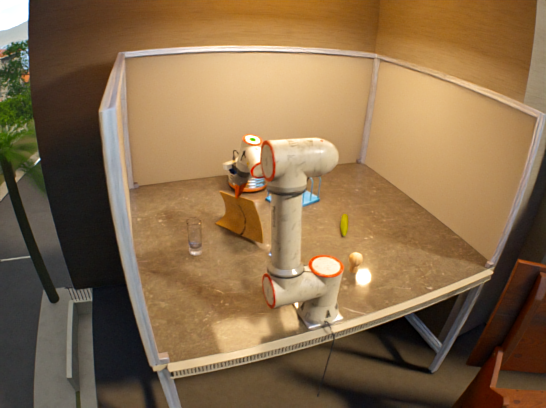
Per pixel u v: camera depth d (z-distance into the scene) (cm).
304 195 208.6
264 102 214.5
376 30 234.2
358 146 256.3
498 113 147.4
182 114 199.5
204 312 129.0
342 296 141.3
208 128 209.7
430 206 204.2
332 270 120.4
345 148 253.0
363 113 244.0
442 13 174.4
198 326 122.8
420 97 196.7
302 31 217.8
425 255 167.9
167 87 188.3
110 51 181.7
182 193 205.2
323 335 123.7
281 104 219.2
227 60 193.2
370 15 226.7
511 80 143.9
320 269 120.5
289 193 103.7
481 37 154.0
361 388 198.8
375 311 134.5
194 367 107.8
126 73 175.3
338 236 178.1
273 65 204.5
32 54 161.5
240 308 132.4
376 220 193.5
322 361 216.9
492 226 161.7
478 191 168.1
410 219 196.8
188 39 196.0
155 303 130.2
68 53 171.5
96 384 182.1
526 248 206.4
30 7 146.1
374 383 201.9
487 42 151.3
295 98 220.5
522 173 137.5
